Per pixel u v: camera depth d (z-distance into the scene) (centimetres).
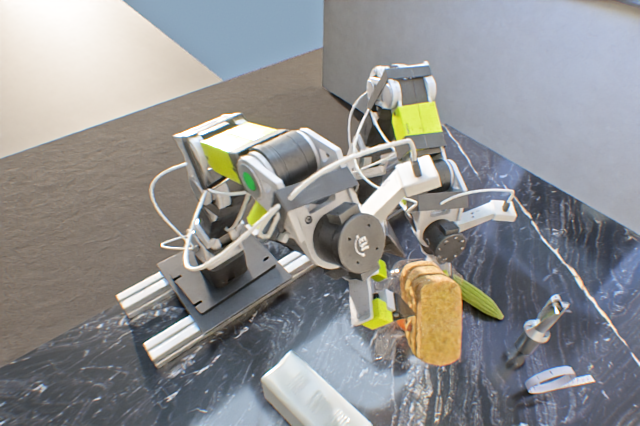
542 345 81.9
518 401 74.4
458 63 196.5
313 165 42.6
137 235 196.1
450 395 74.9
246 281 84.4
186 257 45.4
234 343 81.1
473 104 200.4
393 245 55.7
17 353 155.6
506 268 94.6
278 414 72.2
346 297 88.7
